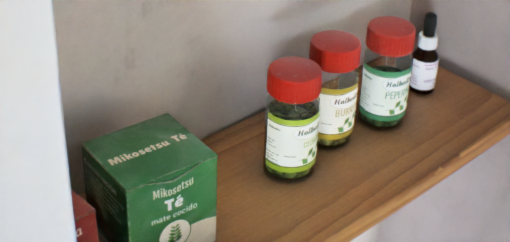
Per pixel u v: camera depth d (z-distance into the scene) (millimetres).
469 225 916
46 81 216
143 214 577
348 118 724
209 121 757
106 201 595
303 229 643
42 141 223
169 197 584
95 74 653
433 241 970
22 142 219
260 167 714
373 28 728
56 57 217
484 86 845
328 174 704
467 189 904
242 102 776
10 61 207
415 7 891
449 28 861
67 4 611
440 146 737
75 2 615
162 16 674
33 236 234
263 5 744
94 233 549
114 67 662
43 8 207
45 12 208
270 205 669
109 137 613
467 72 858
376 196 677
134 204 568
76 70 639
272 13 756
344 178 699
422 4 882
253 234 639
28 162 222
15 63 208
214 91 746
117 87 672
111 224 600
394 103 744
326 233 638
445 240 954
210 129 762
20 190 224
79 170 680
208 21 709
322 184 693
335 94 706
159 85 701
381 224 1038
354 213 658
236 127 768
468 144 739
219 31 722
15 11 202
